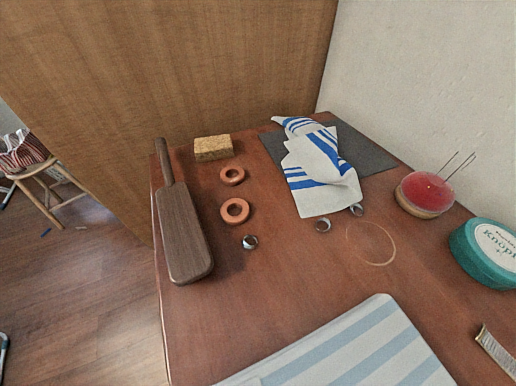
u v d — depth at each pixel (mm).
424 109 282
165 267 208
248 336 166
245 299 187
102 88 288
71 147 325
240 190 288
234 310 180
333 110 465
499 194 227
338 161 309
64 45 233
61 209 1267
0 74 217
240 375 139
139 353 753
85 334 786
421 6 238
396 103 319
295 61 401
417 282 196
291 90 448
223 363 153
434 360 135
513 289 185
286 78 421
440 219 251
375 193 284
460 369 144
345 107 427
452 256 215
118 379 689
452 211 261
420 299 185
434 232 238
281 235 237
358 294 190
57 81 255
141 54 282
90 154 349
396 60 295
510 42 175
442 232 237
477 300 181
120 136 352
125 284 945
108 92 296
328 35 389
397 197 271
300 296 189
